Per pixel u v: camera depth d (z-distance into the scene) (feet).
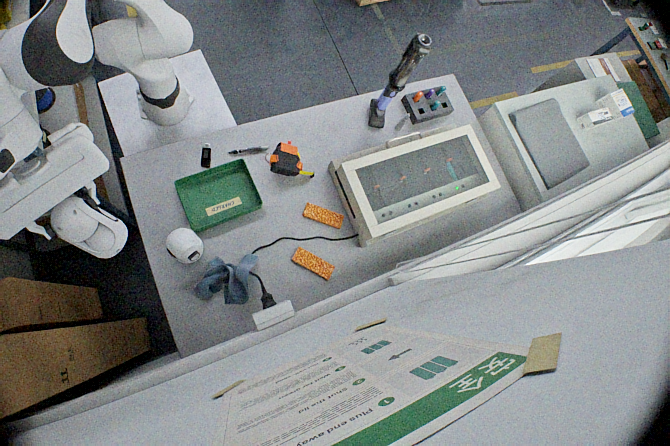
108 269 5.033
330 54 6.850
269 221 3.153
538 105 3.895
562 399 0.441
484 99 7.452
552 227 2.941
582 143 3.998
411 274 2.542
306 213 3.199
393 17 7.484
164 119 3.541
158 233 2.919
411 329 1.145
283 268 3.076
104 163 1.725
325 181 3.370
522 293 1.033
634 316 0.555
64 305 3.779
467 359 0.722
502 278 1.350
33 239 4.694
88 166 1.666
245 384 1.276
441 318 1.155
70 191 1.638
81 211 1.708
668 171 3.503
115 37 2.437
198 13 6.451
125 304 4.969
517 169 3.830
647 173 3.470
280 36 6.706
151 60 2.908
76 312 4.027
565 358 0.546
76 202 1.716
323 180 3.368
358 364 0.997
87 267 4.969
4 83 1.228
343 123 3.573
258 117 6.172
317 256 3.169
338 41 6.976
